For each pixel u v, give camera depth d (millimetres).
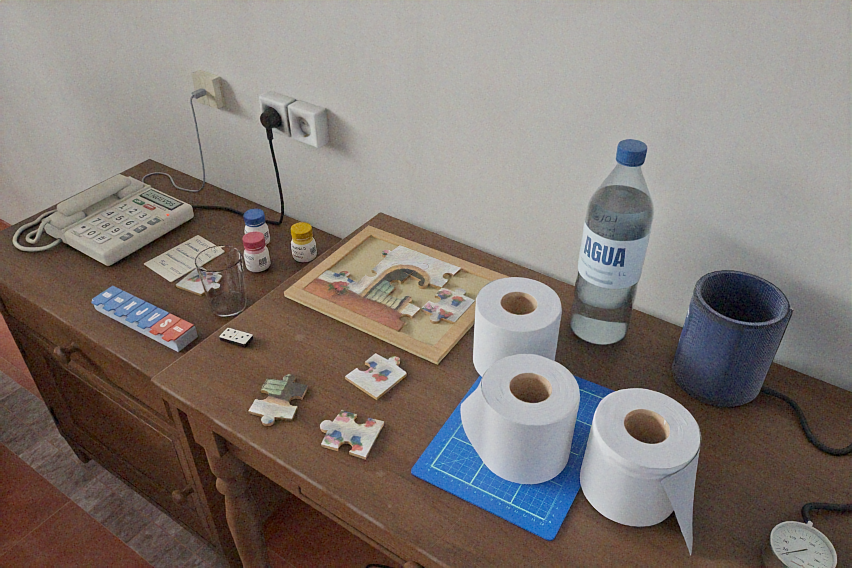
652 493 729
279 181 1351
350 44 1141
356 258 1148
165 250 1351
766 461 832
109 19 1486
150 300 1234
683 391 920
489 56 1004
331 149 1295
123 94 1603
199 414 907
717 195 915
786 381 932
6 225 2425
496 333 875
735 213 913
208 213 1452
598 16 885
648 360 965
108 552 1543
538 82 980
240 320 1038
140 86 1547
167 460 1367
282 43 1228
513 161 1074
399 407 903
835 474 817
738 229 922
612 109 938
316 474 824
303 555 1533
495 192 1125
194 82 1392
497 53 994
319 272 1111
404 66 1101
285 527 1587
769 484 807
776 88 809
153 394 1186
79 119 1778
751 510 781
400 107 1148
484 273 1105
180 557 1532
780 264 913
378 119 1190
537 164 1051
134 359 1120
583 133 981
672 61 861
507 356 889
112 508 1630
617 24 876
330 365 964
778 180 860
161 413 1211
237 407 906
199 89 1382
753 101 830
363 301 1055
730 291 909
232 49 1311
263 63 1282
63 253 1347
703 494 798
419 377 944
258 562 1208
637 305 1078
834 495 795
